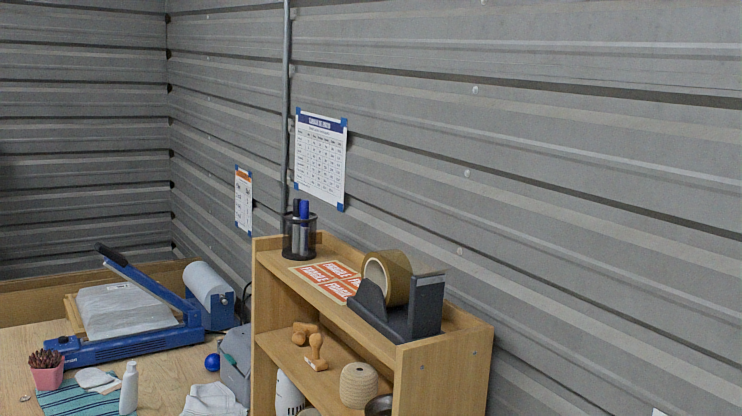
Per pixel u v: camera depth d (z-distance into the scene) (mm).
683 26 747
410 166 1267
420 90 1225
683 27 747
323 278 1283
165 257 2992
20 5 2456
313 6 1588
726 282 729
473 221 1097
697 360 787
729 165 714
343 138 1467
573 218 921
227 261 2360
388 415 1157
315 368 1317
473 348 1013
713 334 747
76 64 2592
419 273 1251
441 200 1173
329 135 1526
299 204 1388
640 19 794
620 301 854
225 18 2145
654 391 821
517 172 998
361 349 1398
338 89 1474
